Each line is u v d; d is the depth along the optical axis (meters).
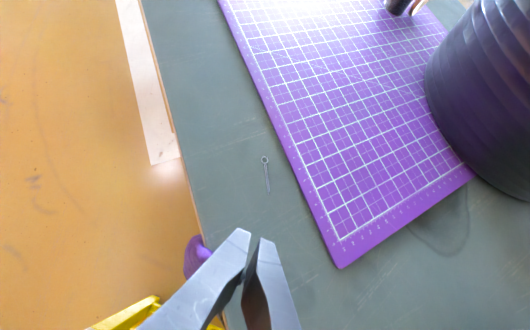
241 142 0.223
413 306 0.199
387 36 0.355
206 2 0.291
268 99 0.248
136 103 1.079
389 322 0.189
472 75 0.240
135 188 0.929
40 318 0.712
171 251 0.871
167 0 0.275
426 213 0.242
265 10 0.308
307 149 0.234
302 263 0.191
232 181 0.205
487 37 0.225
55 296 0.741
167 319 0.068
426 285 0.210
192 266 0.204
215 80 0.245
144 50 1.208
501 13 0.213
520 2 0.198
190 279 0.081
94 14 1.225
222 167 0.208
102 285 0.781
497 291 0.225
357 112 0.273
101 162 0.937
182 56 0.247
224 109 0.233
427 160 0.269
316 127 0.249
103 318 0.748
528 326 0.218
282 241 0.194
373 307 0.191
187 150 0.206
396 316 0.192
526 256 0.252
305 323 0.174
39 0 1.177
